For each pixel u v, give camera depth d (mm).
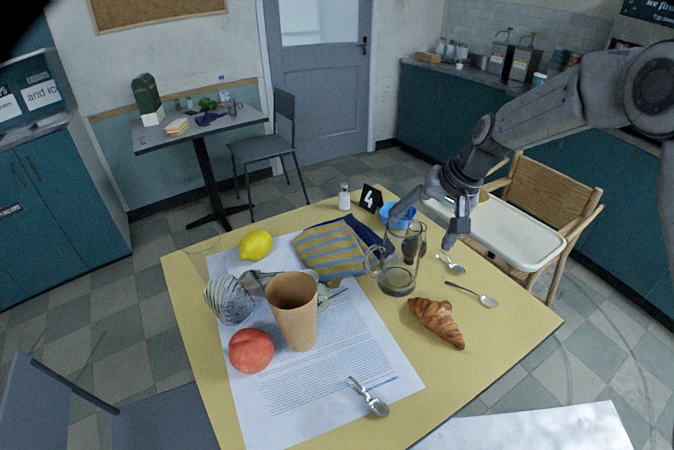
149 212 2265
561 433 536
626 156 1422
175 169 2182
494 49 2095
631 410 1268
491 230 904
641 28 1098
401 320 667
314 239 811
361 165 2892
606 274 1856
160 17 1489
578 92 227
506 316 681
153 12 1448
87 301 1654
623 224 1588
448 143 2577
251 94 2147
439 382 569
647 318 1669
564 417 558
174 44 1650
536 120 280
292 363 588
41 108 1397
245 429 498
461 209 442
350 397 545
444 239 570
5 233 1306
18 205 1280
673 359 1460
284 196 2466
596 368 1432
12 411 443
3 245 1329
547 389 1358
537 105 280
